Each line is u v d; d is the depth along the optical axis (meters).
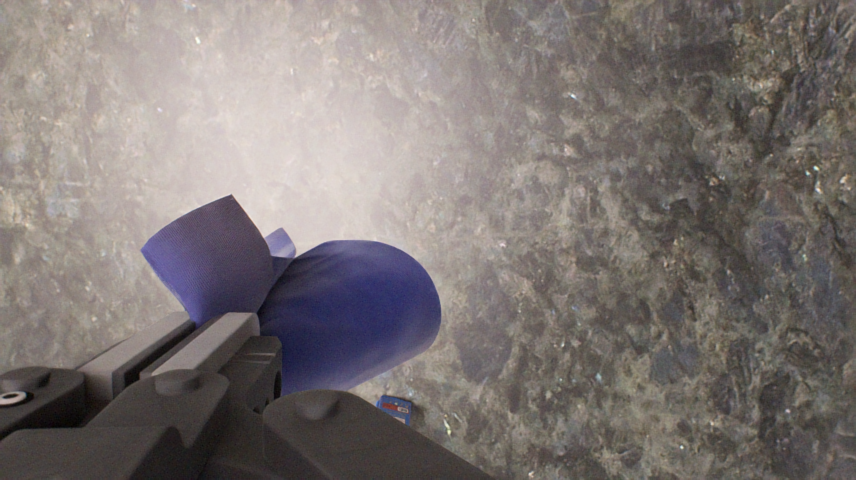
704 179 0.578
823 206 0.583
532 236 0.582
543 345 0.594
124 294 0.582
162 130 0.565
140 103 0.562
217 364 0.087
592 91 0.567
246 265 0.116
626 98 0.568
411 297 0.179
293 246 0.171
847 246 0.588
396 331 0.170
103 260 0.578
